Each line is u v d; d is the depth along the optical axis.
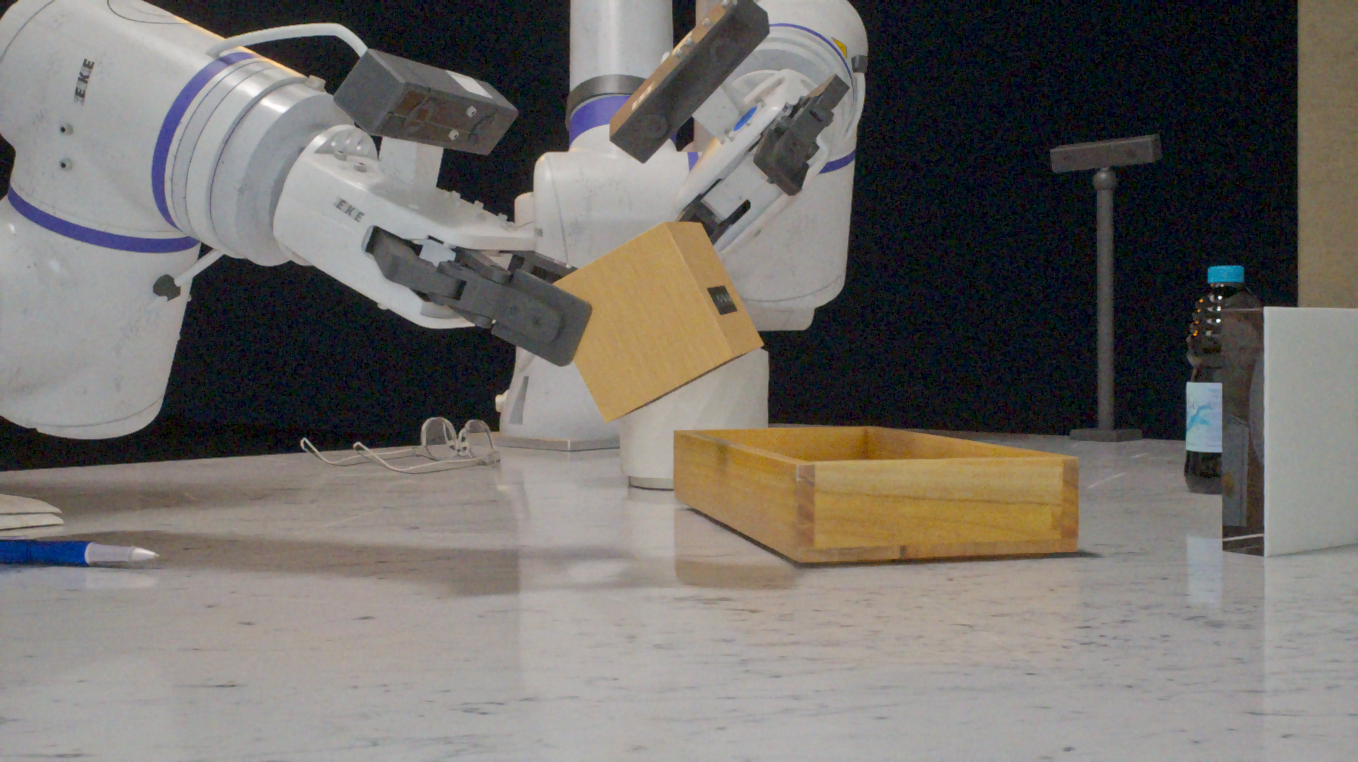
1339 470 0.720
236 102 0.652
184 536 0.811
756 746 0.367
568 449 1.484
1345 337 0.721
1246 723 0.384
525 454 1.448
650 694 0.424
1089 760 0.351
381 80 0.603
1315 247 2.553
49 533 0.831
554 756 0.360
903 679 0.440
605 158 1.036
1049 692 0.421
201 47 0.675
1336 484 0.719
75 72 0.668
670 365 0.606
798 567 0.671
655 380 0.609
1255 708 0.400
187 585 0.636
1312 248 2.557
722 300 0.631
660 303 0.605
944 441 0.837
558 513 0.908
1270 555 0.689
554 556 0.715
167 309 0.741
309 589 0.622
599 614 0.555
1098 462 1.272
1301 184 2.568
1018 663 0.461
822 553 0.665
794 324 1.604
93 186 0.684
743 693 0.424
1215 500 0.946
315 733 0.384
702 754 0.360
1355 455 0.728
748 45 0.827
